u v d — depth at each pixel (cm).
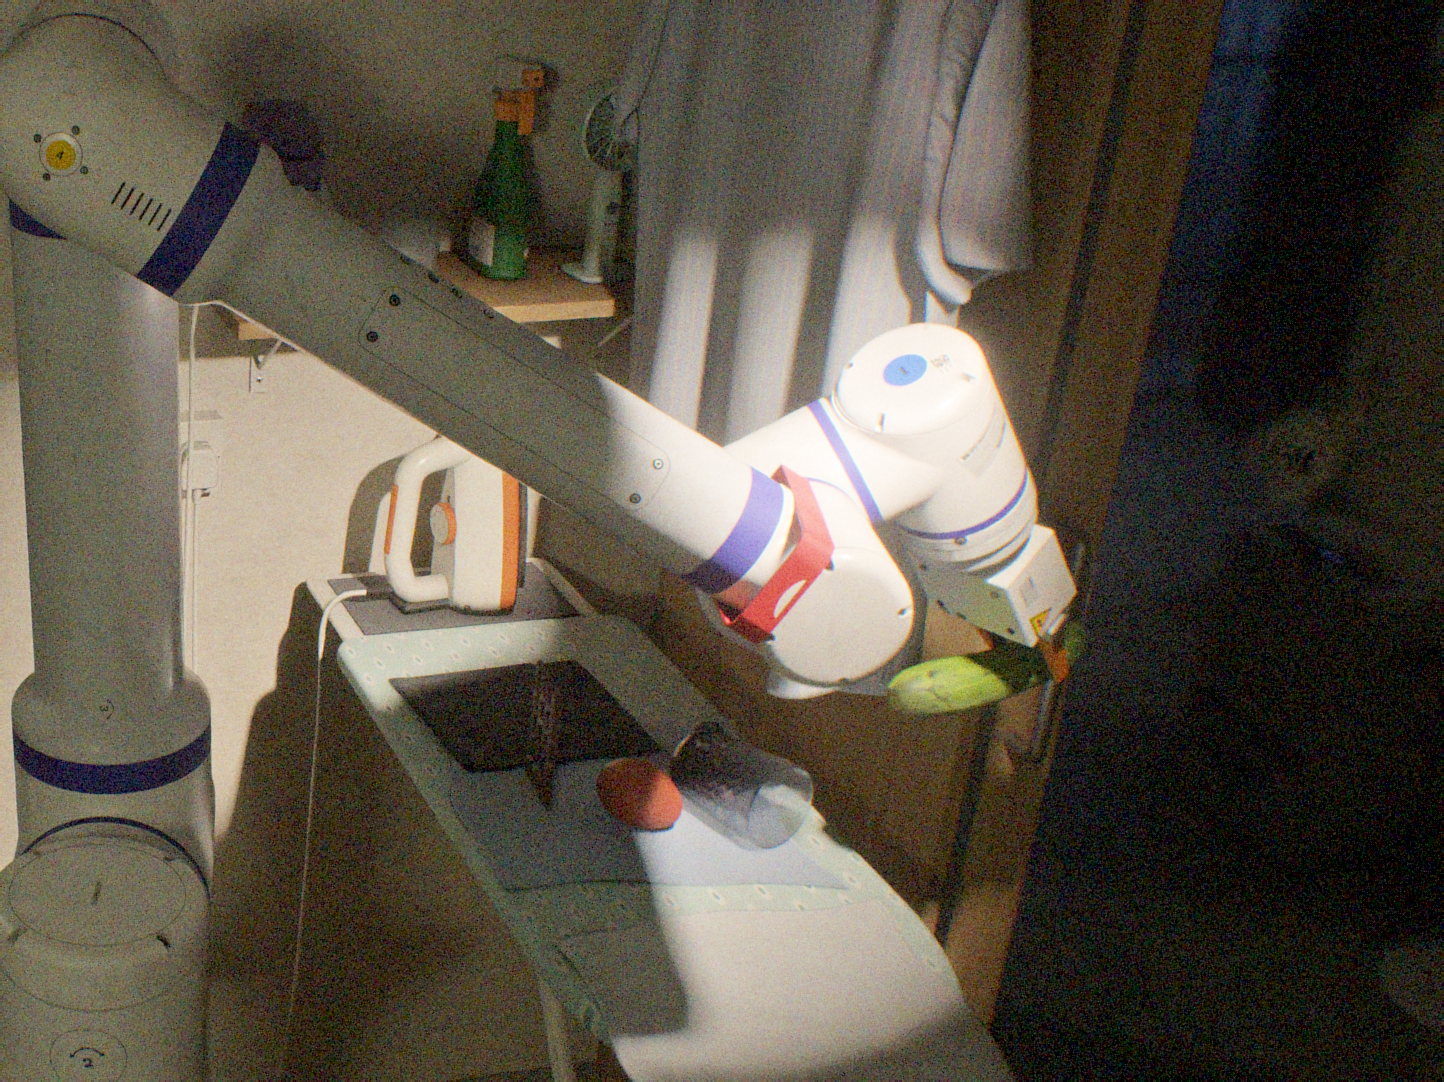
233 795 247.1
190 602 234.8
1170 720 192.9
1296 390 179.9
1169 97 165.3
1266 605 189.4
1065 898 199.8
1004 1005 204.2
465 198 220.9
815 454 141.1
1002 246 146.4
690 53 186.6
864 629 128.8
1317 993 212.7
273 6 207.9
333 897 256.6
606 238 212.1
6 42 204.0
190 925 140.3
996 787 192.3
